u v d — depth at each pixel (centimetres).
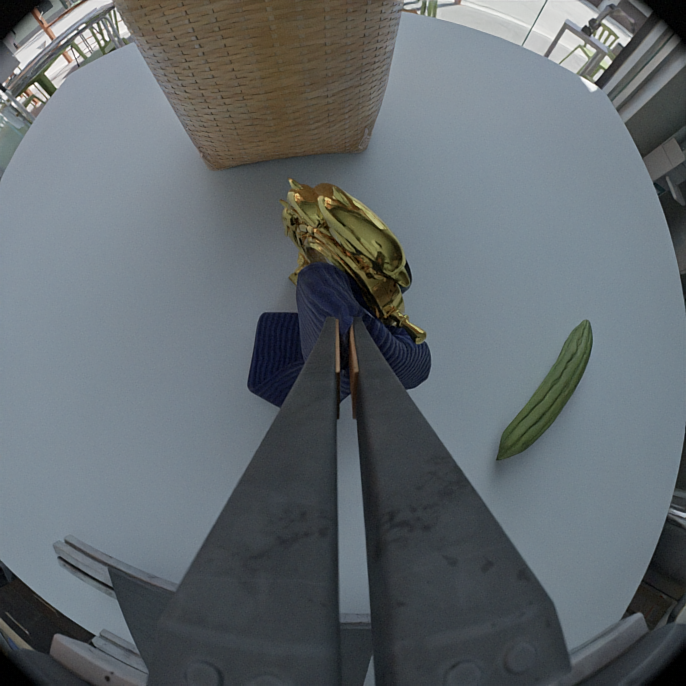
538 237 27.8
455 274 26.9
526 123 30.0
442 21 33.4
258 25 9.9
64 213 26.8
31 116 60.8
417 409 6.2
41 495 22.7
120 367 25.1
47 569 21.0
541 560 24.0
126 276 26.1
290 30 10.8
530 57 33.3
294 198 12.2
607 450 25.5
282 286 26.3
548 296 27.1
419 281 26.7
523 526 24.5
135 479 24.0
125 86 29.7
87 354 25.1
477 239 27.4
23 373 24.4
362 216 10.2
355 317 11.1
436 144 28.6
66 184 27.3
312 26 10.9
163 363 25.3
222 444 24.8
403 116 29.0
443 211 27.6
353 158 28.0
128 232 26.6
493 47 32.8
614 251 28.3
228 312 26.0
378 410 6.2
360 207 10.3
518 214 28.0
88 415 24.4
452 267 27.0
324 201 10.7
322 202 10.8
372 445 5.3
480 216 27.7
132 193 27.1
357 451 25.1
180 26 8.5
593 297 27.4
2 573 48.1
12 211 26.8
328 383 7.1
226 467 24.6
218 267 26.4
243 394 25.3
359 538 24.2
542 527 24.5
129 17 6.8
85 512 23.1
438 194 27.8
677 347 27.4
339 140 24.4
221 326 25.8
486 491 24.9
